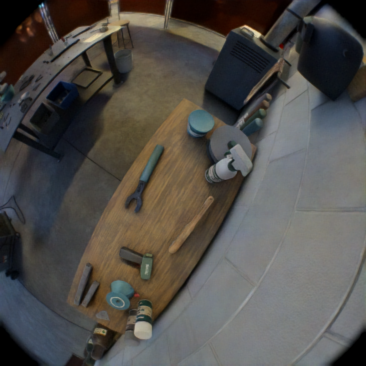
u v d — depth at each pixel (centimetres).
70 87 104.8
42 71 47.7
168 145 56.5
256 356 9.5
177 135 57.6
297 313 11.5
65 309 98.6
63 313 95.5
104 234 48.6
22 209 104.1
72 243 118.8
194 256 54.0
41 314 77.6
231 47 86.7
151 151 55.1
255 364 7.7
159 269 51.0
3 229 65.5
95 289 42.3
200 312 32.7
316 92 31.9
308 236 20.1
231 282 32.4
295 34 78.6
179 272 52.2
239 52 87.9
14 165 103.7
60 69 51.9
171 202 54.6
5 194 94.3
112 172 135.8
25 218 104.3
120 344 52.9
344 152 17.2
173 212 54.3
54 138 105.4
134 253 47.3
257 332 14.6
